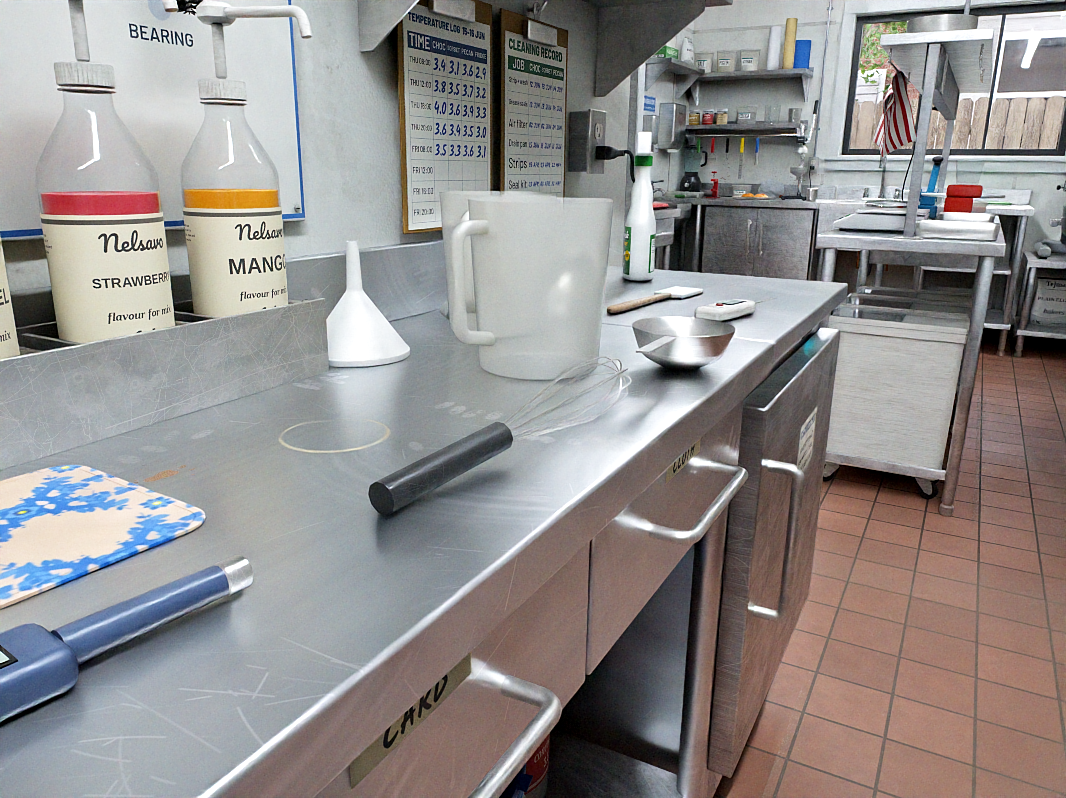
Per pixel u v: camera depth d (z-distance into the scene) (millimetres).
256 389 736
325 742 318
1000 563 2346
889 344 2699
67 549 431
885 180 5665
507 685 481
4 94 629
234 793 278
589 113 1468
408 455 584
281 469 554
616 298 1297
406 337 984
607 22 1527
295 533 458
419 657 370
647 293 1353
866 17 5548
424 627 371
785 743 1599
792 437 1214
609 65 1545
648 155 1436
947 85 2854
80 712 307
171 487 521
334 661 341
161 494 504
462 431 638
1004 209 4776
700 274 1605
